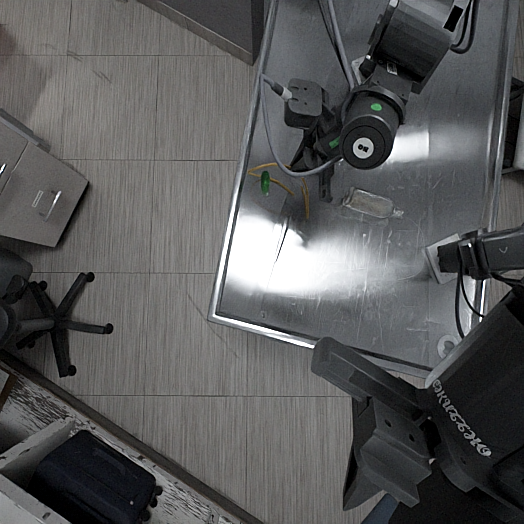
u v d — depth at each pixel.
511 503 0.096
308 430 1.399
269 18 0.628
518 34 1.606
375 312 0.581
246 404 1.411
